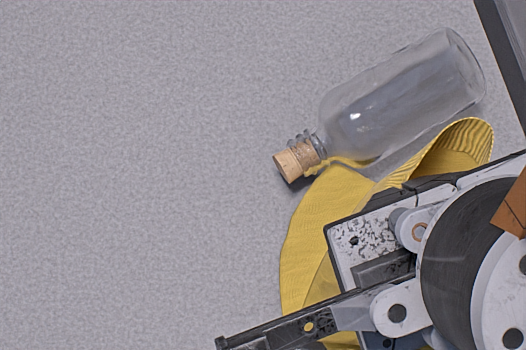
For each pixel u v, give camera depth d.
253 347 0.421
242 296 0.654
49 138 0.677
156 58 0.687
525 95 0.305
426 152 0.549
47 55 0.689
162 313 0.653
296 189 0.667
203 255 0.660
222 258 0.659
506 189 0.402
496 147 0.671
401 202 0.442
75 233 0.664
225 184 0.669
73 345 0.649
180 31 0.690
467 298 0.378
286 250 0.657
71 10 0.695
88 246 0.662
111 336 0.650
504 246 0.369
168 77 0.684
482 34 0.686
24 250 0.662
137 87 0.683
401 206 0.440
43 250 0.662
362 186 0.654
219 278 0.656
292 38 0.688
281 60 0.685
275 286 0.655
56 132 0.678
